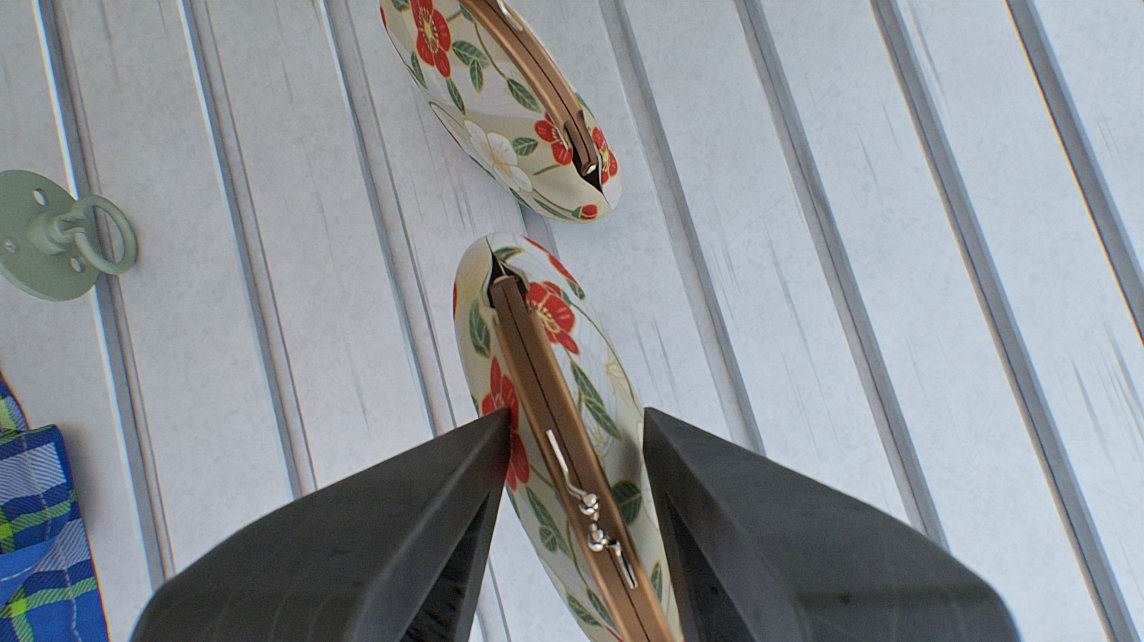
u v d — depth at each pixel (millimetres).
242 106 304
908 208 303
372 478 103
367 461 283
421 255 296
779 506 93
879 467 286
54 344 287
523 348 135
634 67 321
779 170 305
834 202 303
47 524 265
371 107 318
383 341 290
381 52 309
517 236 175
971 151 308
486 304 157
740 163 305
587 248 298
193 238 295
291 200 298
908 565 77
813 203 315
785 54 313
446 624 110
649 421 138
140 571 275
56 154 299
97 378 285
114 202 296
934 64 313
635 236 299
